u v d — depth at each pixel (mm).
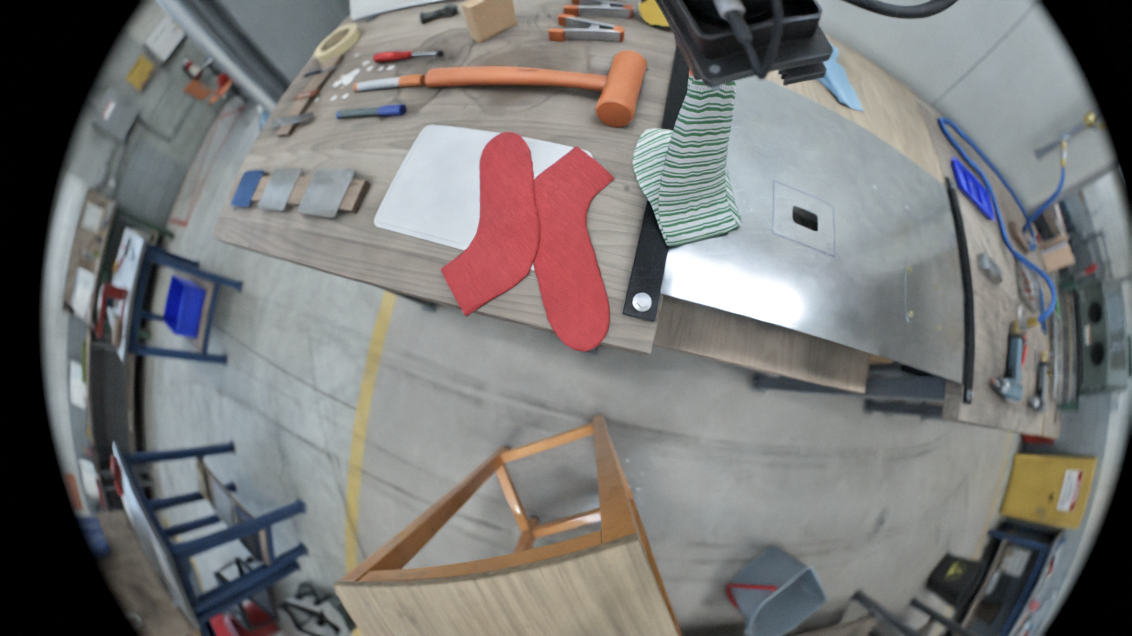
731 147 339
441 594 251
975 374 297
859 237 324
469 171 331
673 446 1148
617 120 328
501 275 310
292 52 751
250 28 453
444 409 1163
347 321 1213
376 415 1154
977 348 303
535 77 327
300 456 1111
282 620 895
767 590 848
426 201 326
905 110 377
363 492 1099
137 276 455
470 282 310
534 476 1129
